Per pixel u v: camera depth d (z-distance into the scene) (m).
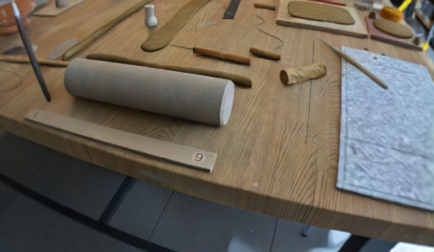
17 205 1.131
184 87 0.340
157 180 0.334
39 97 0.424
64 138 0.353
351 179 0.290
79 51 0.544
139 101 0.360
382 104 0.395
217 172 0.309
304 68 0.432
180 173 0.309
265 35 0.587
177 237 1.056
